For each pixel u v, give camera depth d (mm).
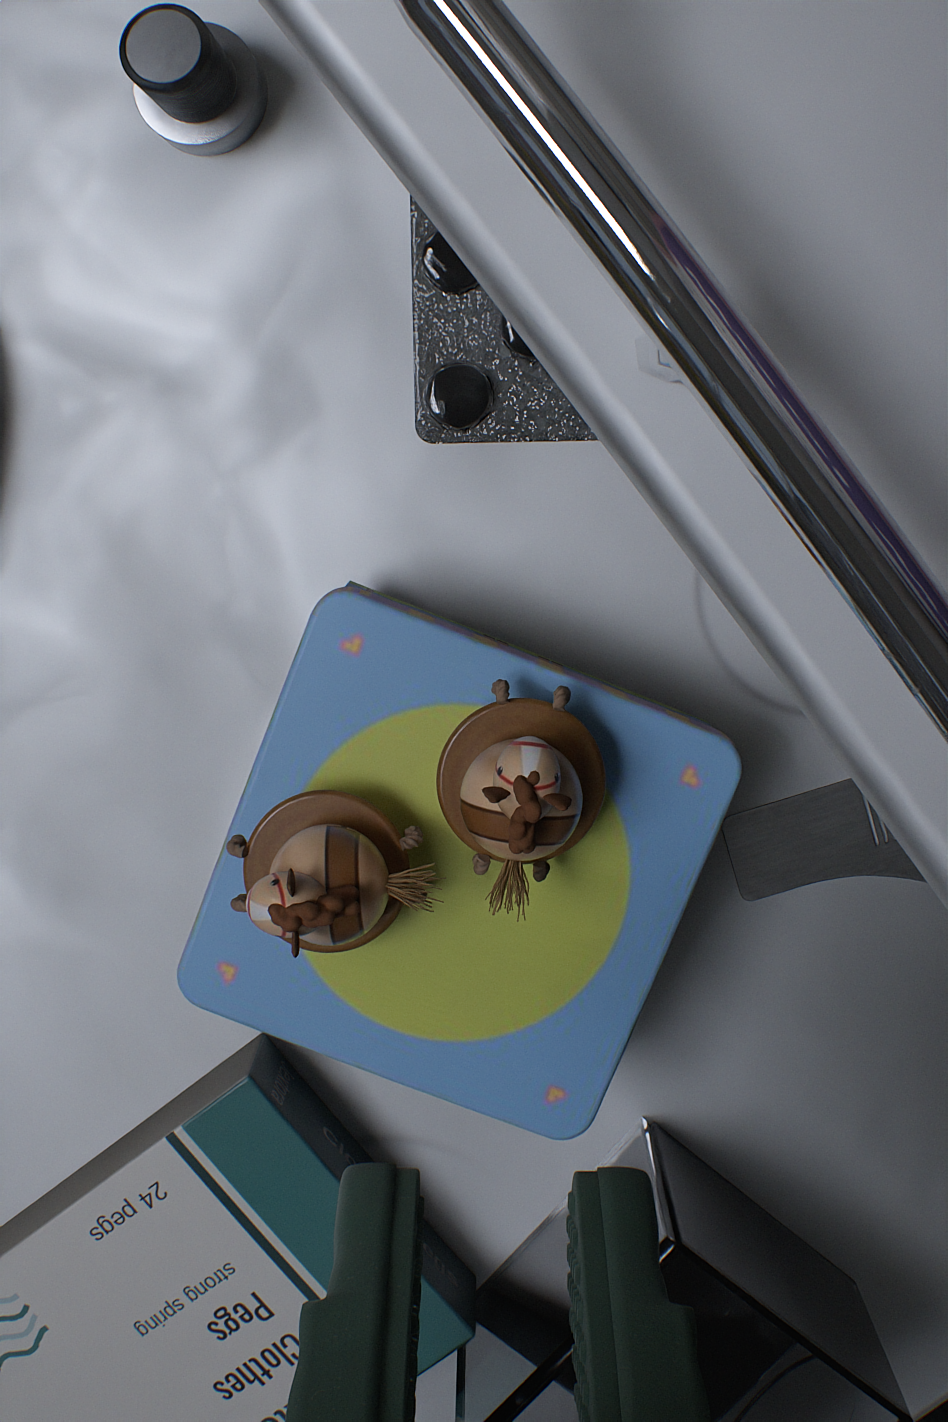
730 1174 486
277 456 457
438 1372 494
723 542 153
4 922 474
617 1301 232
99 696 466
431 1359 456
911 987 479
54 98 443
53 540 460
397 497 459
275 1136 447
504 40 116
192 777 469
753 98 148
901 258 150
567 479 459
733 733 468
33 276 450
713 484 153
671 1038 480
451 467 458
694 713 467
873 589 121
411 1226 248
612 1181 259
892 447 152
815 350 151
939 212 149
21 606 462
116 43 441
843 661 155
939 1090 483
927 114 148
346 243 450
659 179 149
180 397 455
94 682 465
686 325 119
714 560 154
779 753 469
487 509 460
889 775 156
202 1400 457
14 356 453
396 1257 241
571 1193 265
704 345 119
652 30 147
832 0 147
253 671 465
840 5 147
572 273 150
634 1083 482
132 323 452
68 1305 453
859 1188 487
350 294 451
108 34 441
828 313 151
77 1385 457
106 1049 479
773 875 473
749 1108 483
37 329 452
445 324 452
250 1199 449
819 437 120
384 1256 241
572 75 147
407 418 456
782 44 147
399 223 449
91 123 444
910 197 149
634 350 151
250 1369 456
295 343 453
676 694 467
